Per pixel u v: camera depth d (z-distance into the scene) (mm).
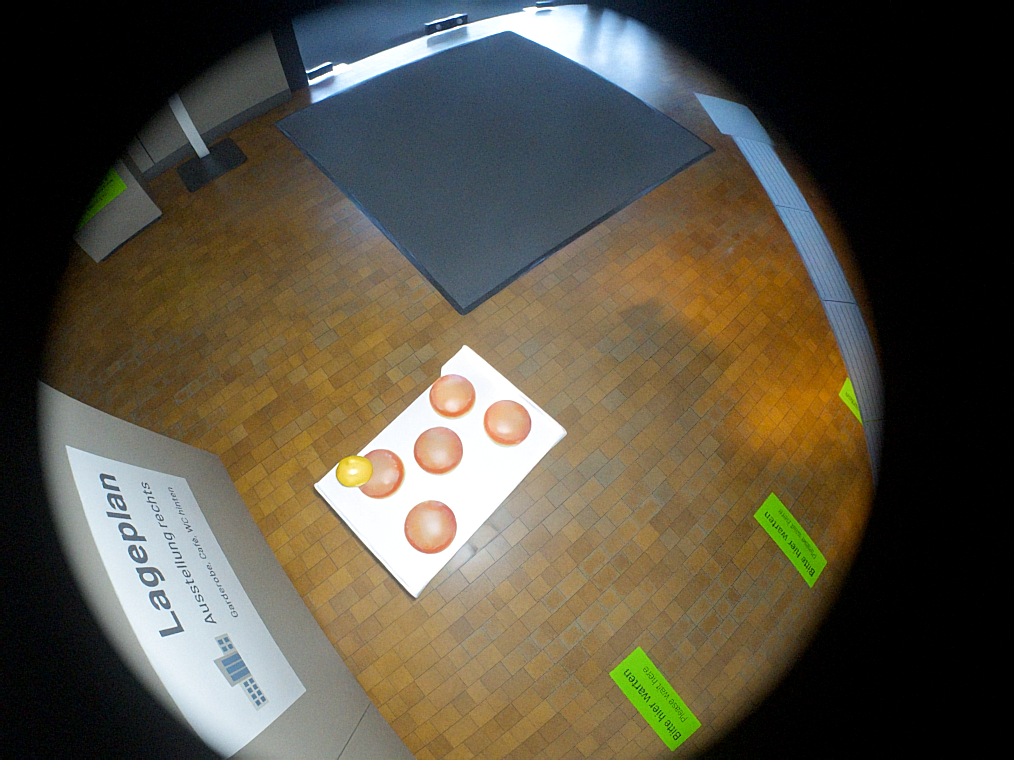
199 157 1693
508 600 1048
